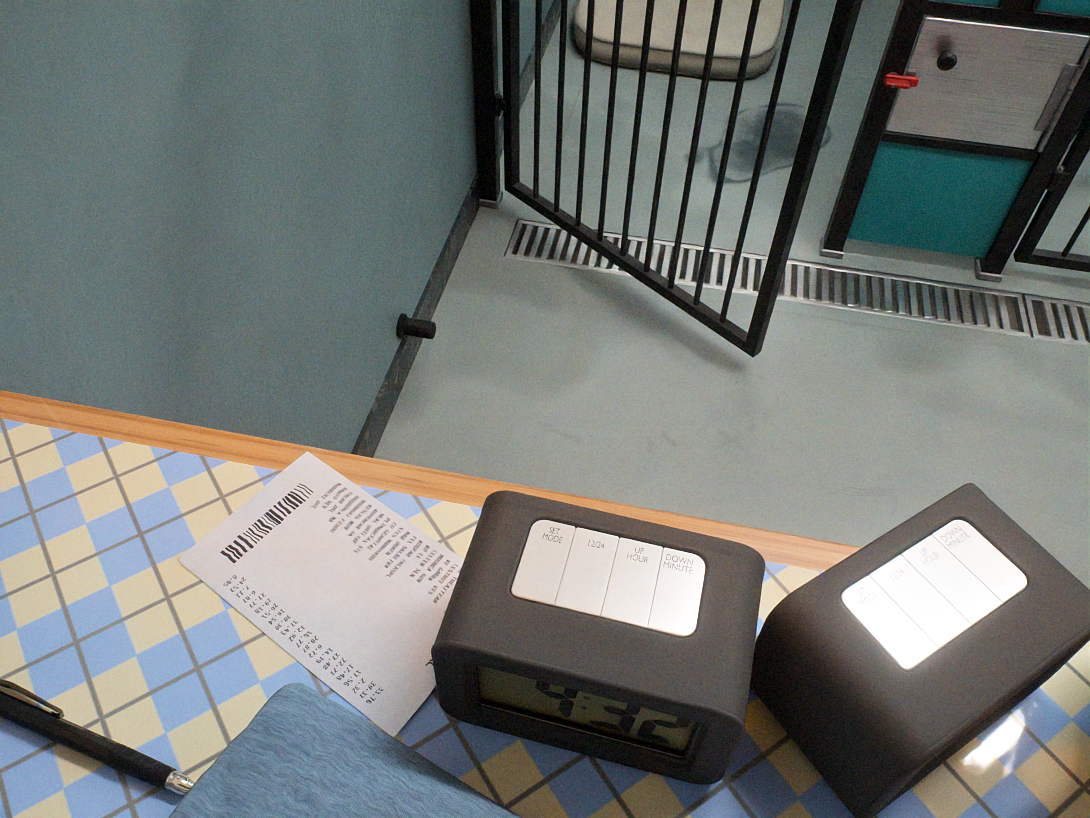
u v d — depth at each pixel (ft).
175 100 2.647
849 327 5.908
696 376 5.582
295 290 3.716
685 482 5.043
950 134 5.560
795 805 1.078
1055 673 1.198
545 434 5.246
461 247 6.330
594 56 8.084
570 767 1.101
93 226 2.376
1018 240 5.987
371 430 4.991
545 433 5.251
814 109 4.234
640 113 5.155
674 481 5.046
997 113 5.403
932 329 5.916
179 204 2.760
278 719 1.077
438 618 1.224
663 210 6.690
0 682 1.145
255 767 1.046
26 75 2.053
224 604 1.234
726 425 5.326
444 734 1.124
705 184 6.920
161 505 1.338
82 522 1.315
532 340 5.754
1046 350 5.813
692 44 7.860
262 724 1.075
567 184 6.874
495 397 5.426
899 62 5.270
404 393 5.428
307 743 1.054
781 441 5.256
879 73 5.377
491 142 6.249
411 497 1.359
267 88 3.188
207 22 2.743
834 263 6.336
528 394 5.448
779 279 5.034
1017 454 5.237
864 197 6.022
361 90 4.058
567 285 6.111
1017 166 5.640
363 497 1.354
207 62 2.781
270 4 3.108
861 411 5.426
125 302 2.572
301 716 1.077
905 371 5.656
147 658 1.180
